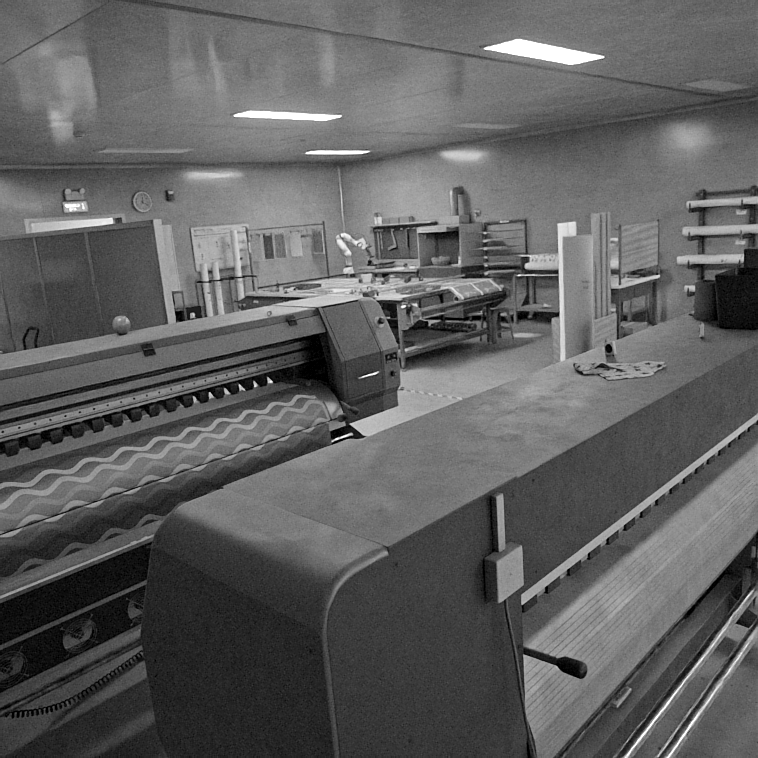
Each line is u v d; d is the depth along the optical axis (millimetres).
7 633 2274
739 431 2144
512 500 1125
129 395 3085
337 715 883
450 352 9284
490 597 1088
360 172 13469
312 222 13507
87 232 5453
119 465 2755
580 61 5513
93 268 5515
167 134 7857
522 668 1202
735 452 2205
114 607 2531
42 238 6060
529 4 3885
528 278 11442
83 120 6483
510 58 5278
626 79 6664
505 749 1189
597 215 7023
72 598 2417
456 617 1047
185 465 2921
